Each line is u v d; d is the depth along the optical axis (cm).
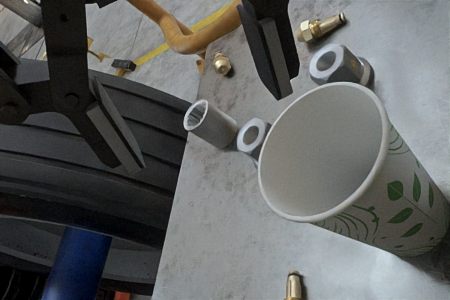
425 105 32.7
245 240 39.6
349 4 43.4
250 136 41.0
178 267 44.4
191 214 46.6
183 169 51.3
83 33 13.3
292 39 17.3
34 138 72.3
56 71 14.2
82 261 108.5
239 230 40.6
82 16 13.0
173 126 80.7
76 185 70.6
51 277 107.7
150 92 81.1
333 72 35.9
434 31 35.0
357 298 30.0
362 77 37.0
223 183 45.1
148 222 75.9
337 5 44.6
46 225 134.7
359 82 37.0
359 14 41.8
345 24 42.6
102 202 72.6
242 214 41.3
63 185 70.3
